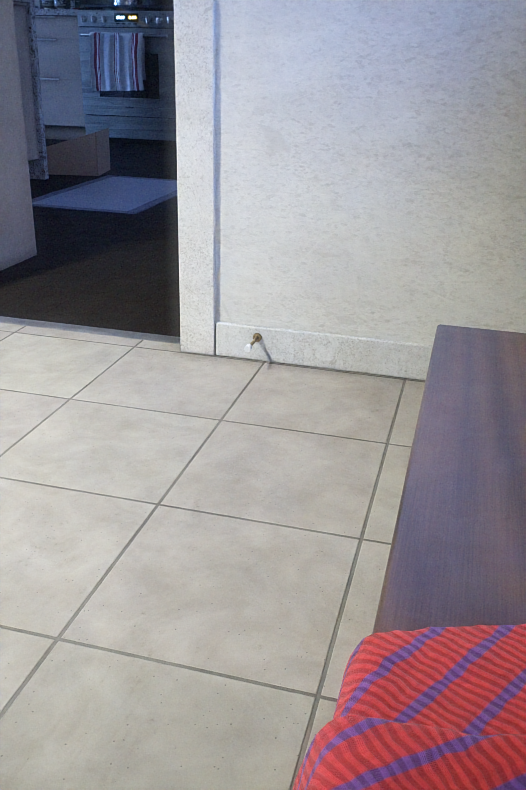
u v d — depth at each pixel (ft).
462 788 0.834
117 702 2.937
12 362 6.033
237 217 5.808
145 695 2.971
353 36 5.118
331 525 4.061
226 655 3.176
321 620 3.384
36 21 18.827
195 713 2.896
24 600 3.462
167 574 3.655
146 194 12.884
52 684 3.012
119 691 2.987
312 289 5.873
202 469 4.570
